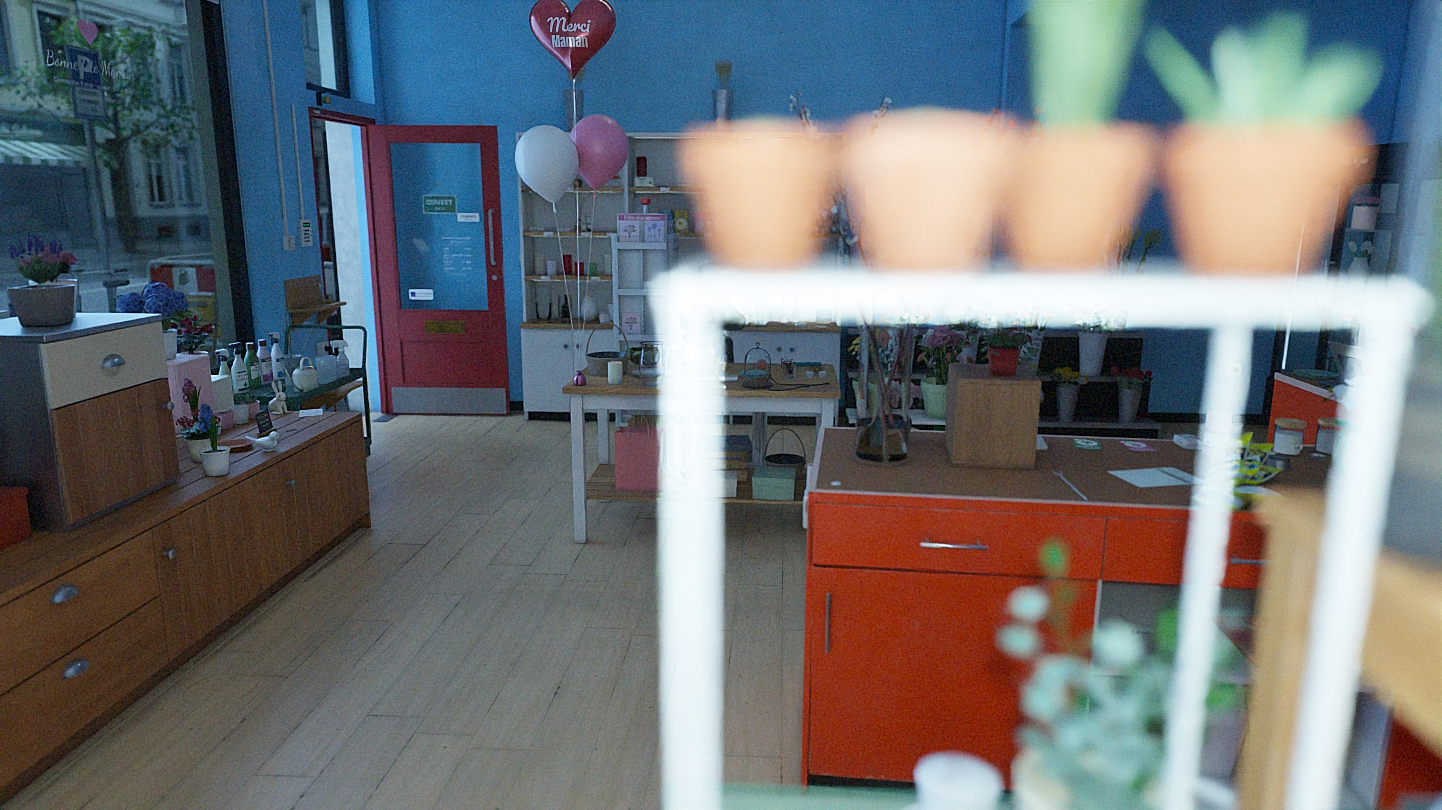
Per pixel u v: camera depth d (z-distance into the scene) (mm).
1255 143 411
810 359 6801
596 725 2991
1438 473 525
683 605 446
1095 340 6479
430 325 7056
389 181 6845
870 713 2562
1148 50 6589
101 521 3071
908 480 2550
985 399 2640
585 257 7112
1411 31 6426
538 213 7062
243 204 5468
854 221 6952
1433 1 6212
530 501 5188
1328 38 6508
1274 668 678
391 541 4574
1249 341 6975
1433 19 6209
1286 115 422
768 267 477
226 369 4826
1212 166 425
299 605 3854
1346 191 6018
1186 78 451
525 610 3820
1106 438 3012
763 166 450
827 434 3042
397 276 6991
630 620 3735
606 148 4178
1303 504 658
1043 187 463
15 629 2553
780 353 6804
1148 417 7131
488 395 7164
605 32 4048
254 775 2722
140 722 2992
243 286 5507
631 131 6906
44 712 2660
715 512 5025
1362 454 412
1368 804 2460
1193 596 575
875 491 2452
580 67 4113
